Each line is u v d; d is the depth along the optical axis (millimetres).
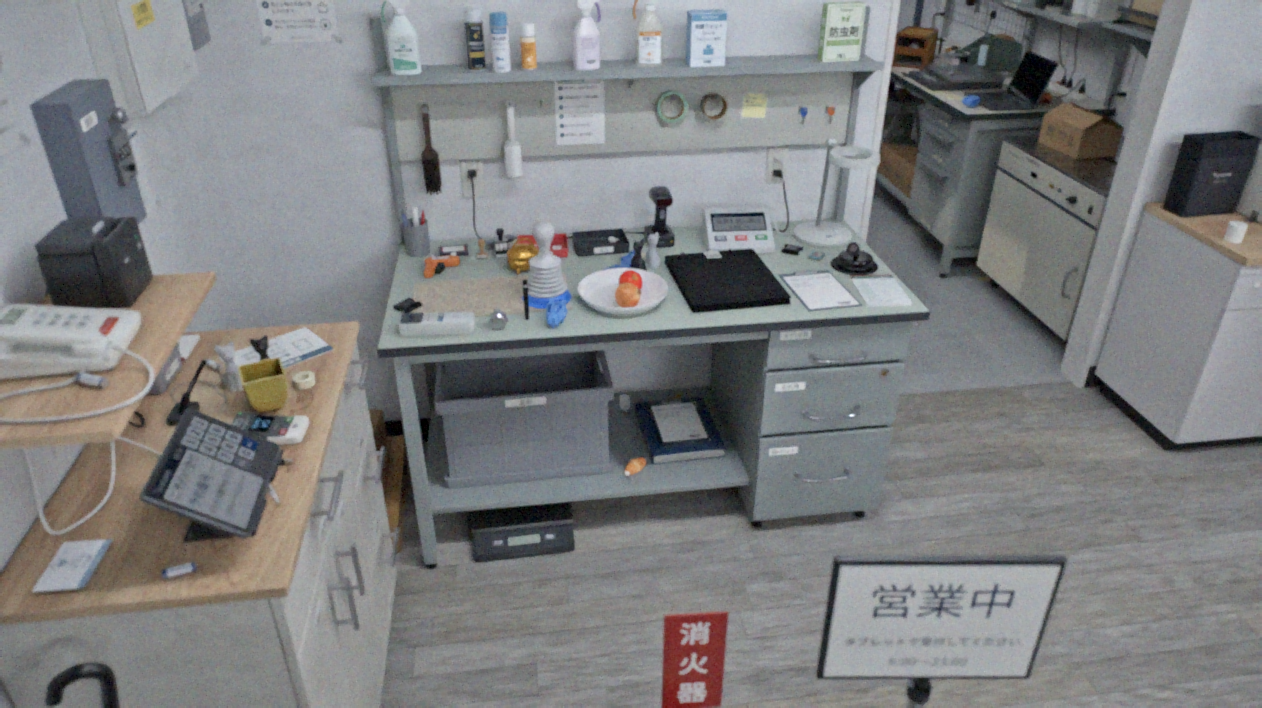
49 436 1242
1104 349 3579
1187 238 3097
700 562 2785
